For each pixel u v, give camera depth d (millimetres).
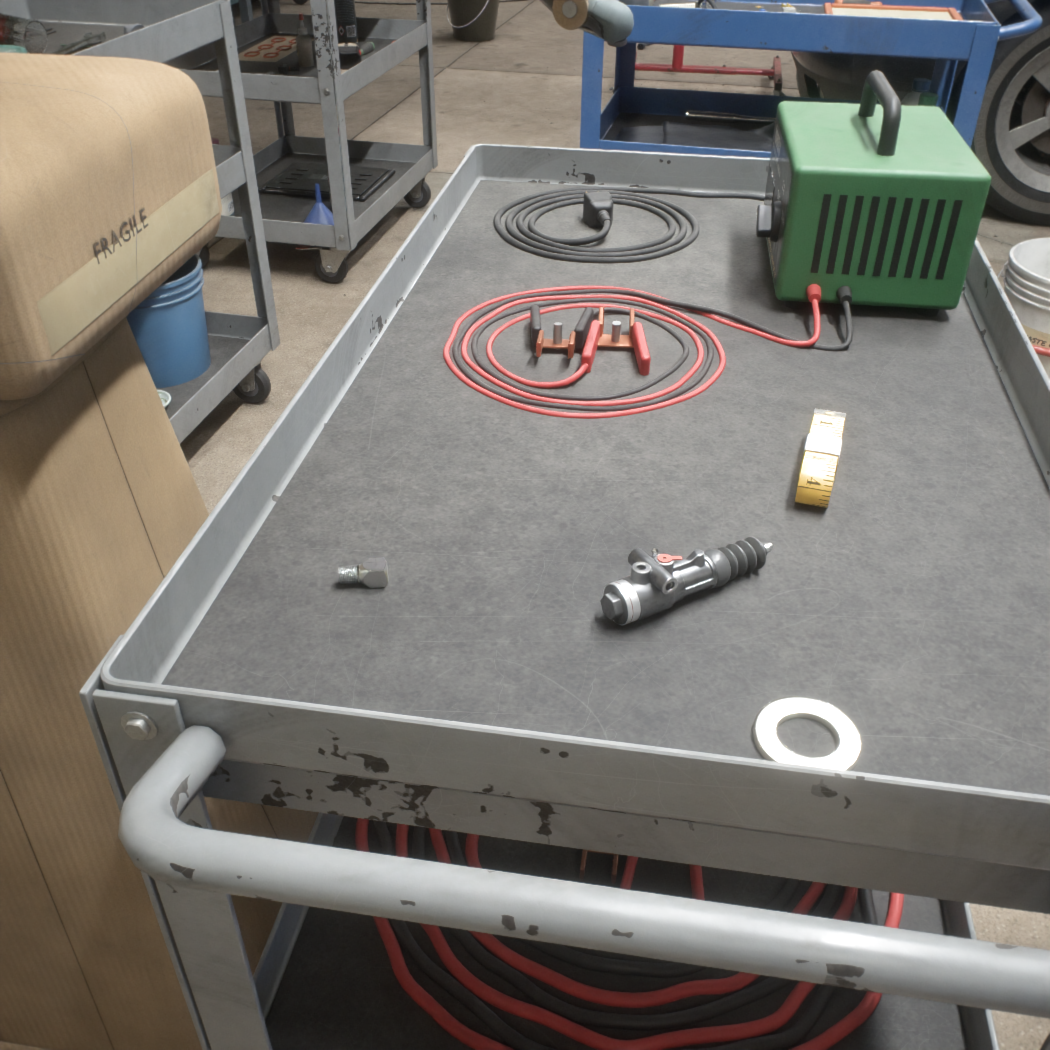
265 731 470
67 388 677
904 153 841
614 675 528
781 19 1913
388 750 464
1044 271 2391
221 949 579
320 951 774
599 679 525
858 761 482
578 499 656
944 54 1885
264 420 2404
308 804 546
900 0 2245
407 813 537
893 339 843
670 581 542
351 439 713
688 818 458
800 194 823
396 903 384
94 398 706
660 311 882
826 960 364
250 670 530
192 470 2230
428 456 696
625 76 2468
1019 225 3466
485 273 951
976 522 637
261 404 2464
